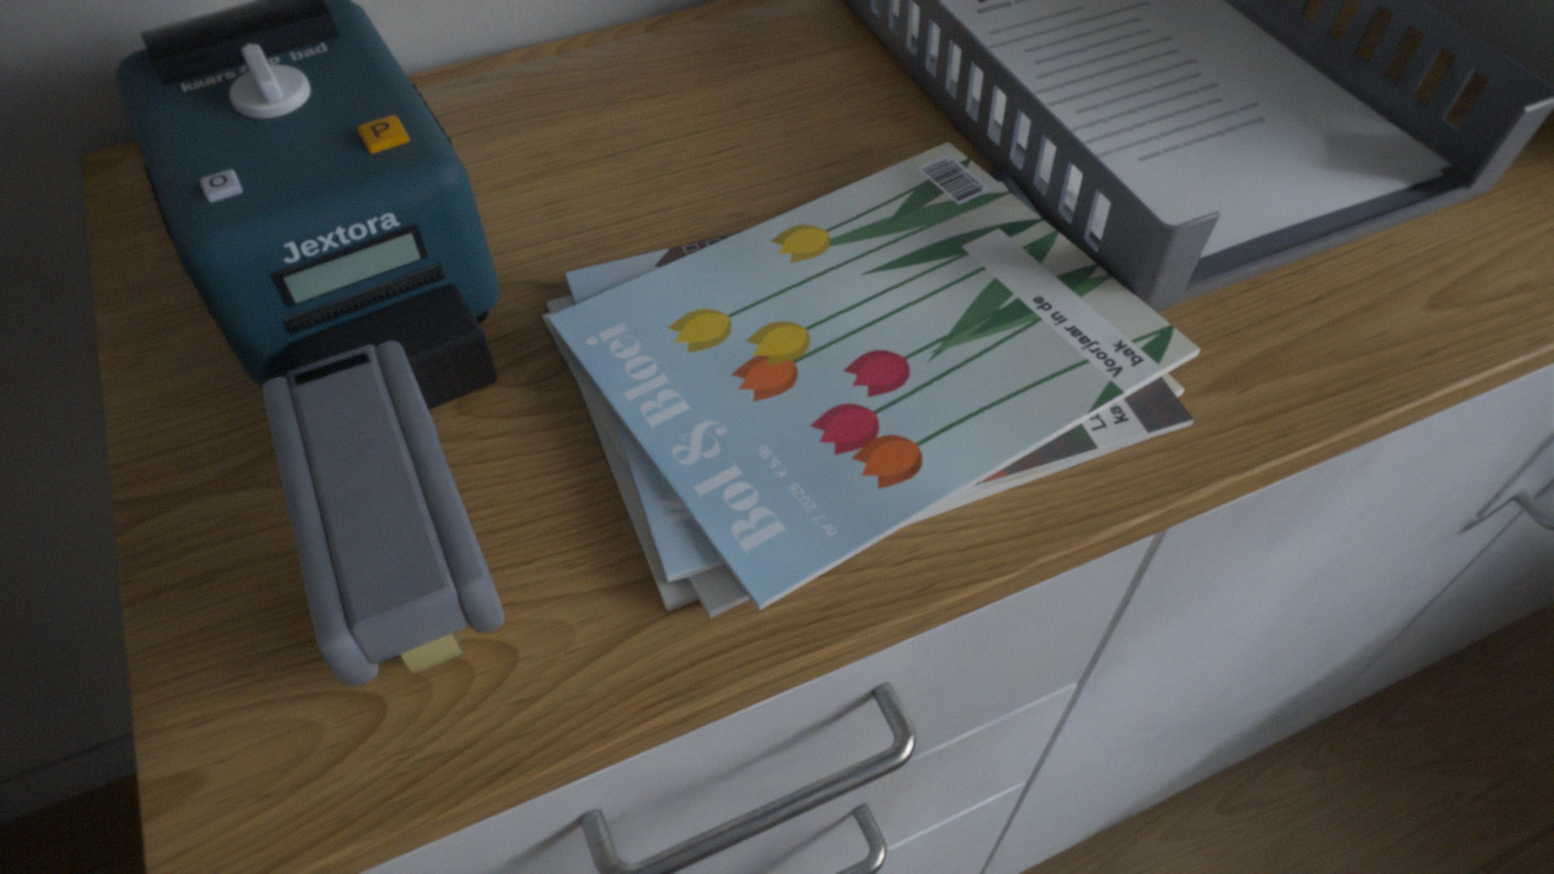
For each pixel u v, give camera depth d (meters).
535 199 0.600
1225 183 0.601
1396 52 0.635
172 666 0.426
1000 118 0.639
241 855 0.382
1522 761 1.145
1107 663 0.618
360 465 0.402
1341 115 0.641
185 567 0.454
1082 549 0.465
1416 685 1.198
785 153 0.626
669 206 0.597
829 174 0.615
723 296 0.527
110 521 0.866
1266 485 0.505
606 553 0.459
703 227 0.587
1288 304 0.552
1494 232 0.587
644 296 0.527
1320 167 0.610
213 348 0.531
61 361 0.742
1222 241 0.570
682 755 0.450
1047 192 0.572
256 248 0.442
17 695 0.970
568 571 0.454
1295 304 0.552
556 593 0.447
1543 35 0.642
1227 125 0.635
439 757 0.404
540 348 0.532
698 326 0.515
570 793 0.430
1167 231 0.493
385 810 0.392
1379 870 1.076
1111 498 0.478
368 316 0.489
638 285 0.532
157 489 0.479
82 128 0.635
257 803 0.393
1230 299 0.554
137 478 0.482
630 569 0.454
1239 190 0.597
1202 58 0.678
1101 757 0.794
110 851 1.082
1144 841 1.092
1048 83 0.661
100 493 0.841
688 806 0.498
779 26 0.708
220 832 0.387
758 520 0.447
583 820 0.451
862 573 0.454
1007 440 0.473
